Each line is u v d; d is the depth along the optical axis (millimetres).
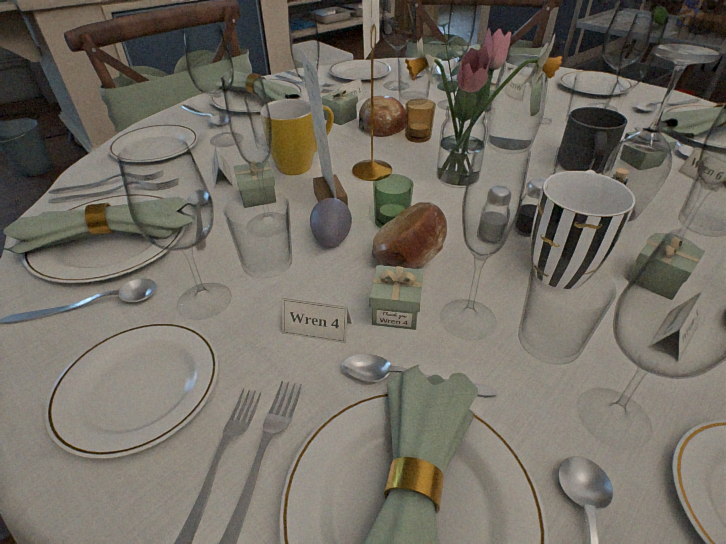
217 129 952
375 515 372
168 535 367
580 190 565
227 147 889
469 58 613
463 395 417
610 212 550
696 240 649
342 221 618
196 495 390
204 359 481
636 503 382
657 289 565
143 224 632
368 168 796
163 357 496
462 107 683
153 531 370
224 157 857
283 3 2407
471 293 573
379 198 744
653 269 554
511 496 372
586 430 432
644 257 554
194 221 699
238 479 400
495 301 562
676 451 400
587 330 525
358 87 1054
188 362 487
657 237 577
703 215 696
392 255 559
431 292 575
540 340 515
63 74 1966
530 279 592
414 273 530
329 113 795
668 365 487
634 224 680
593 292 572
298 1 3606
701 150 766
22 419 448
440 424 388
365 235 667
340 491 386
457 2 1441
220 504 385
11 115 2945
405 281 519
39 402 462
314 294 574
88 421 436
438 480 348
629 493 388
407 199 741
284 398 457
